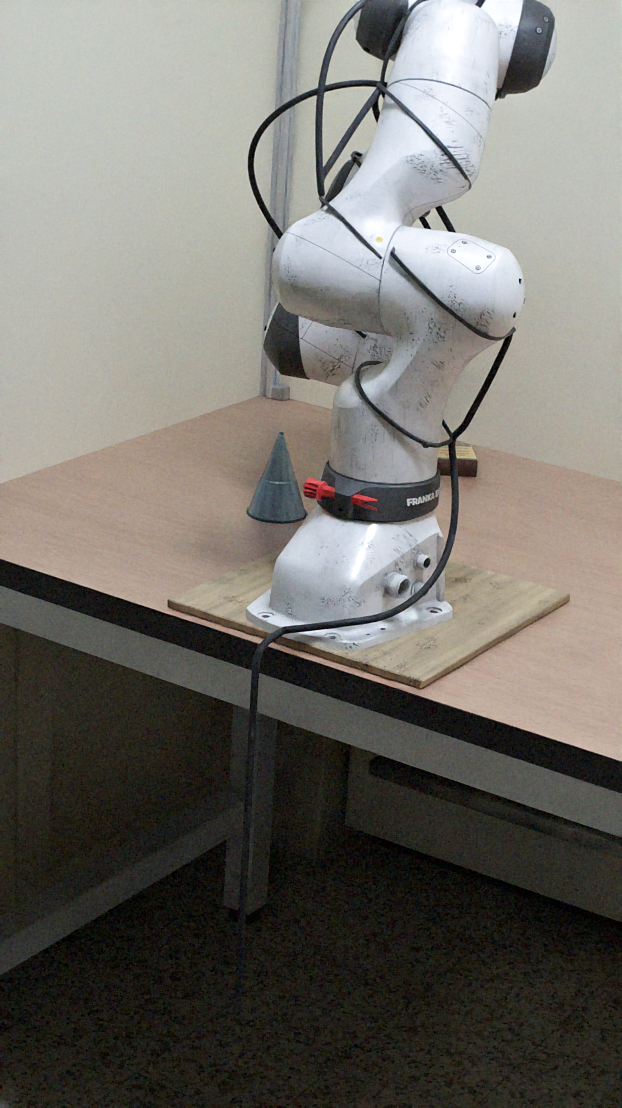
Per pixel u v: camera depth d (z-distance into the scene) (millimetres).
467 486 2554
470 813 3174
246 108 2682
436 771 1980
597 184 2517
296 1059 2779
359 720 2017
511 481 2583
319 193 2040
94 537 2306
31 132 2348
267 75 2702
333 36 2016
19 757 2745
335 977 2982
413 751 1989
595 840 3019
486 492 2537
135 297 2589
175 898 3169
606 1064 2804
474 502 2498
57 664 2781
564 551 2354
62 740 2833
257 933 3086
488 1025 2884
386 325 2017
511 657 2055
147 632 2132
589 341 2582
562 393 2624
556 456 2653
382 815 3270
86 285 2502
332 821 3320
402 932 3113
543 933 3131
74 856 2918
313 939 3079
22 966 2956
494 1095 2723
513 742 1908
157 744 3040
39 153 2369
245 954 3028
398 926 3129
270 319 2367
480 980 2995
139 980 2942
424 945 3080
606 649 2089
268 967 2997
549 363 2623
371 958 3037
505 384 2668
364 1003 2921
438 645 2048
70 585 2178
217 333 2756
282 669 2043
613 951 3091
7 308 2392
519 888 3234
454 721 1940
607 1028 2890
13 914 2657
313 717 2049
